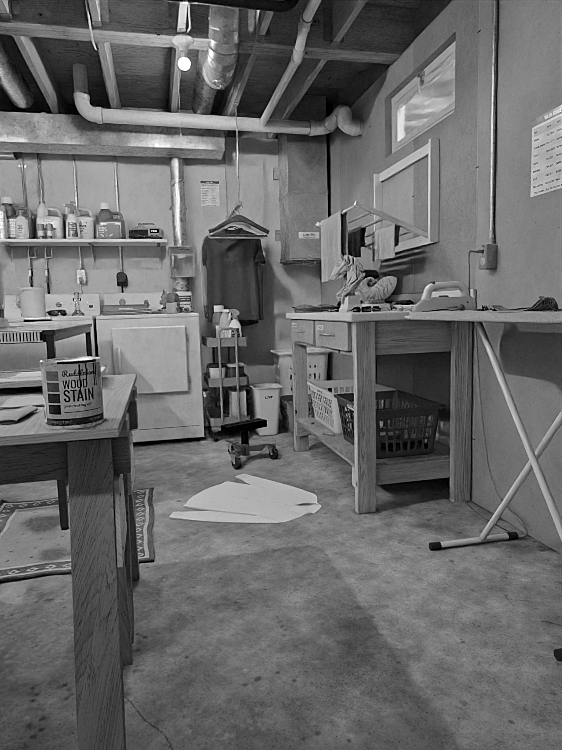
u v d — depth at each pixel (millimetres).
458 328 2443
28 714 1262
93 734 1071
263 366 4675
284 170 4286
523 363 2137
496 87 2211
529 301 2084
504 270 2223
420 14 2928
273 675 1373
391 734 1173
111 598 1111
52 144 3796
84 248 4253
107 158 4221
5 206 3936
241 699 1291
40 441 961
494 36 2179
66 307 4084
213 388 4598
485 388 2396
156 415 3758
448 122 2577
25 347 3529
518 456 2198
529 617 1594
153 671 1401
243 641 1517
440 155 2663
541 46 1950
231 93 3648
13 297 4020
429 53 2715
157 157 4303
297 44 2798
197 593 1782
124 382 1632
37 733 1204
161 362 3693
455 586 1781
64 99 4097
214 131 4009
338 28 2778
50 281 4224
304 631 1556
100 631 1098
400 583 1810
